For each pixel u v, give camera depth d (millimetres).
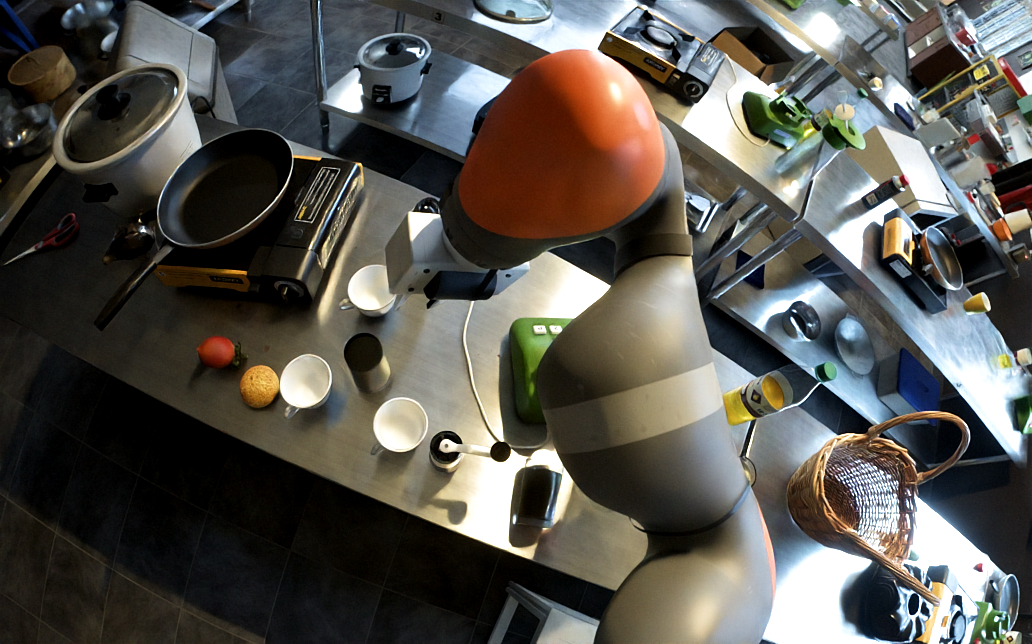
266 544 1120
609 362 269
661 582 360
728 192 2075
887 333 2676
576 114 190
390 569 1330
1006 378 1910
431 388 714
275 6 773
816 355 2028
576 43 833
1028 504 2052
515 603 1405
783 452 1097
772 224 2152
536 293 807
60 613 634
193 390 492
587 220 267
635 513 342
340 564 1247
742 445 1036
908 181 1207
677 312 286
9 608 478
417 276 342
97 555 753
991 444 2368
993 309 2588
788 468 1104
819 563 1148
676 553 390
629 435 286
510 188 234
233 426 537
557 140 200
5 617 462
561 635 953
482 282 376
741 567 384
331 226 545
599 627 358
